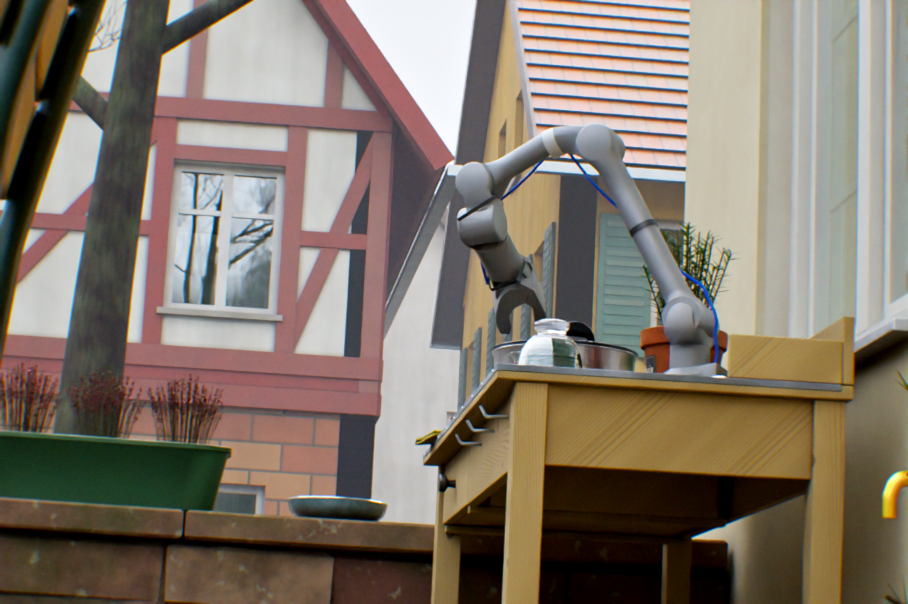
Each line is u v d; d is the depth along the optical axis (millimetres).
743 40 4996
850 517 3880
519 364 3500
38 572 4615
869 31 4228
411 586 4697
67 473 4670
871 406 3803
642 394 3534
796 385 3541
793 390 3540
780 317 4713
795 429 3551
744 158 4911
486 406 3795
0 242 1597
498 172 3908
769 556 4435
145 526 4626
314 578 4670
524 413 3497
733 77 5076
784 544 4323
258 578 4658
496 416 3641
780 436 3546
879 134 4188
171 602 4629
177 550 4646
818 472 3530
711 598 4753
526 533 3462
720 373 3686
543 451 3489
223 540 4642
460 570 4713
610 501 4174
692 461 3523
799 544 4211
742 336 3548
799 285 4678
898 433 3636
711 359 3853
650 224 3779
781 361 3547
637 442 3519
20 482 4659
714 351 3857
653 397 3535
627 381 3514
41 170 1612
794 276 4687
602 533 4597
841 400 3555
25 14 1231
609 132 3821
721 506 4287
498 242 3928
